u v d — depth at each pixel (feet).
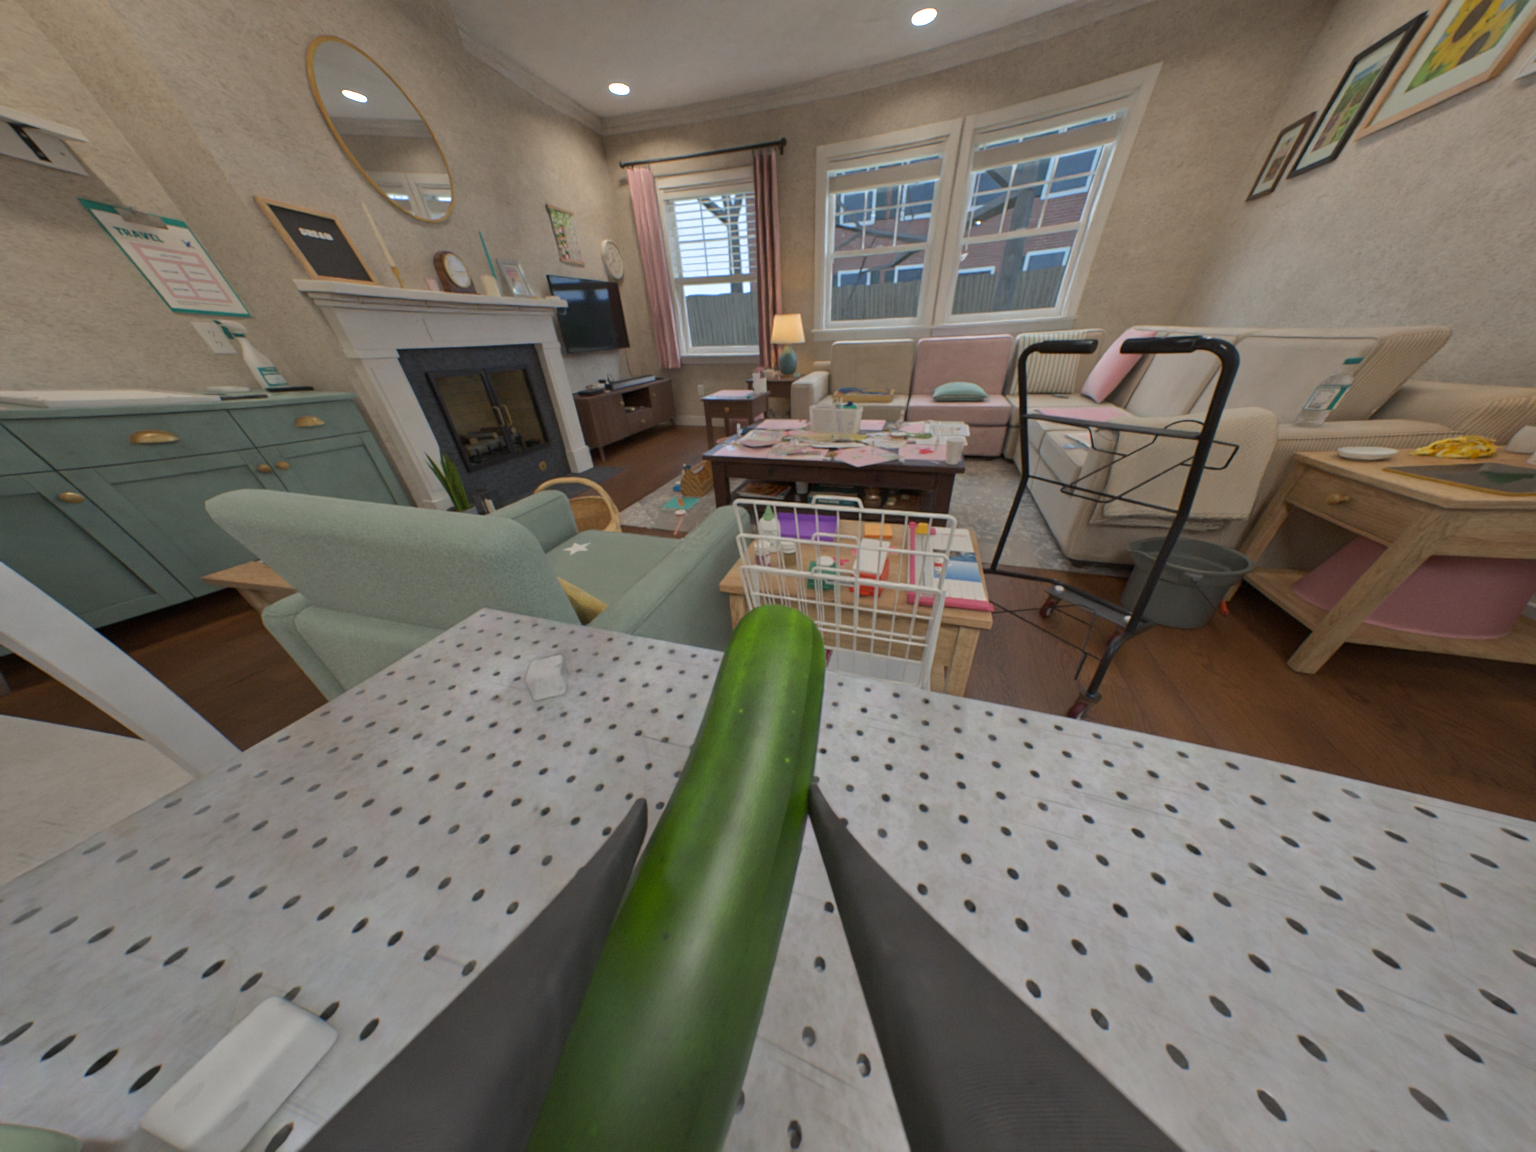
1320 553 5.888
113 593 5.919
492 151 9.792
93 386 6.623
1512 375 5.845
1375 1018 0.745
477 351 9.687
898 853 0.908
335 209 7.565
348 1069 0.719
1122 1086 0.667
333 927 0.866
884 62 11.532
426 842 0.978
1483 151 6.783
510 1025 0.214
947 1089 0.180
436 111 8.830
